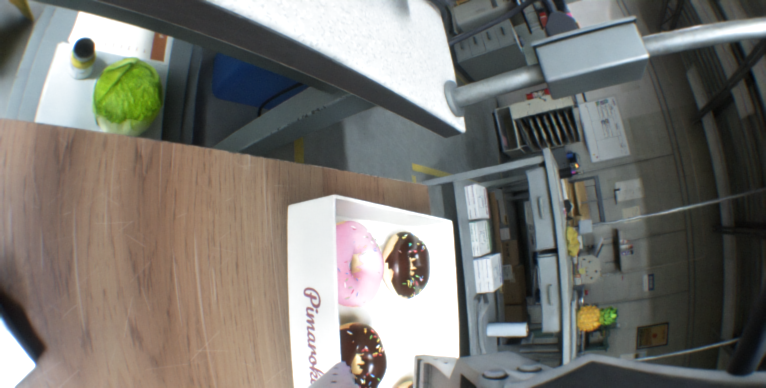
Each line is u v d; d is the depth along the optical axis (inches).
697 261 114.17
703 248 112.57
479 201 84.65
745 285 77.68
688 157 121.62
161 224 7.23
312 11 6.70
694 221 117.74
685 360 107.79
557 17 10.16
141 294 6.34
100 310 5.30
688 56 112.14
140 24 6.86
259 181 10.26
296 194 11.53
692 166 119.96
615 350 137.20
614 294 143.32
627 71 8.88
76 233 5.18
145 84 17.88
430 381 4.27
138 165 6.89
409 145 81.61
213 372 7.39
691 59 108.17
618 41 8.37
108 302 5.53
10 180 3.74
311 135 53.29
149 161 7.17
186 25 4.98
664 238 128.70
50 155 4.76
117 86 16.11
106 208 5.98
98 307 5.27
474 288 79.61
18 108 13.56
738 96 62.83
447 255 16.61
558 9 115.22
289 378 9.47
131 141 6.76
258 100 41.86
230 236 9.00
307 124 16.41
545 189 64.70
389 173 71.38
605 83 9.98
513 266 101.46
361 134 65.27
